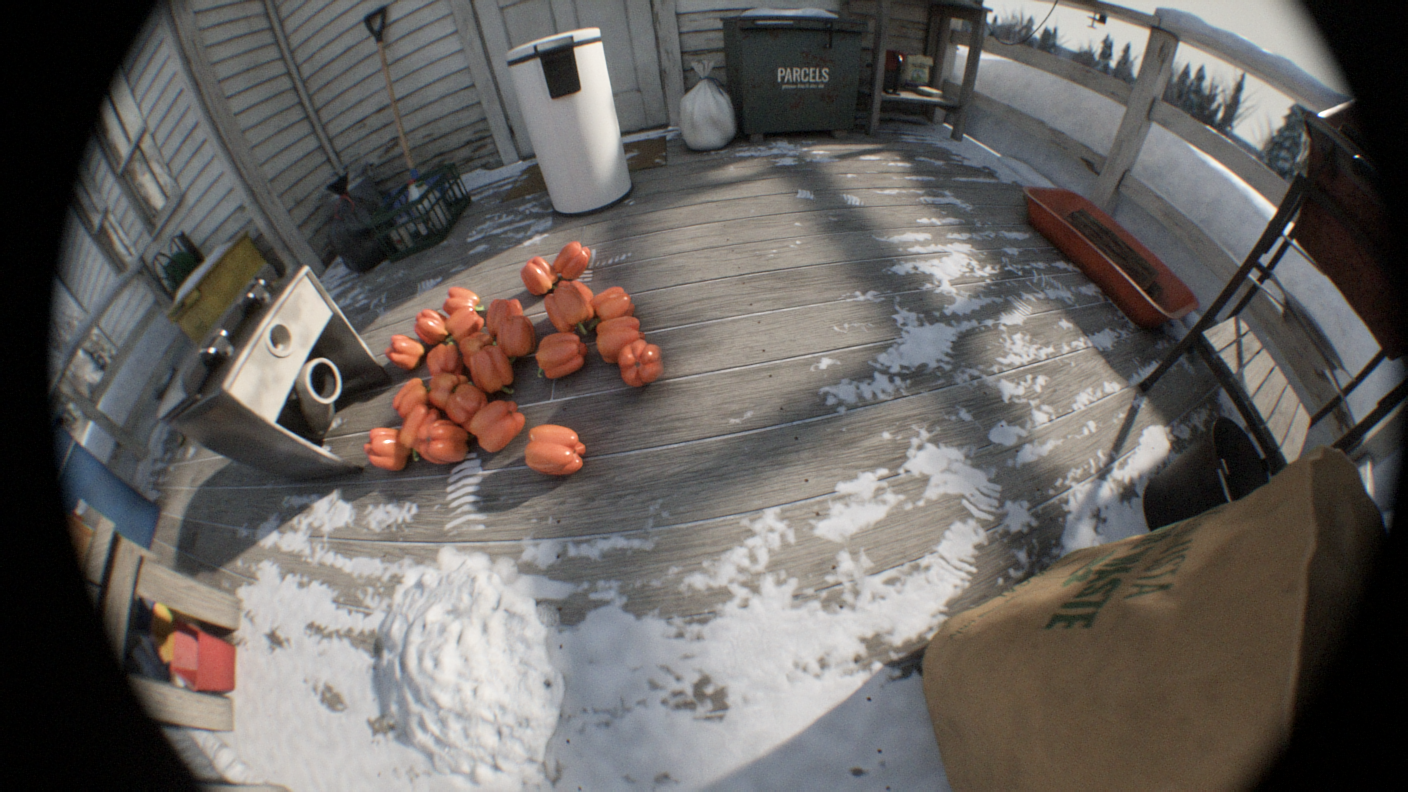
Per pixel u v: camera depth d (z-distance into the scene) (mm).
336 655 328
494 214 1299
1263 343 434
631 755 314
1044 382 634
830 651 399
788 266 904
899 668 372
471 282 990
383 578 444
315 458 481
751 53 1194
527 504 553
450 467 597
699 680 385
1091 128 997
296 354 458
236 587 334
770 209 1099
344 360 662
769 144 1514
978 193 1194
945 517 499
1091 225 863
